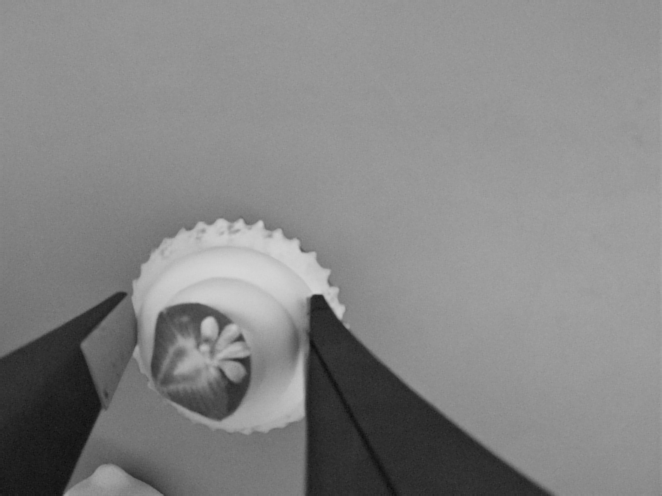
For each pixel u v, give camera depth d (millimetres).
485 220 163
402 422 63
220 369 88
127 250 162
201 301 104
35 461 62
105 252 162
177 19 152
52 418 70
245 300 107
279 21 153
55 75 153
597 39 155
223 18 152
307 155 159
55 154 157
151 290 113
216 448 173
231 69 155
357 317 167
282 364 110
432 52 156
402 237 164
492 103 158
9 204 159
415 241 164
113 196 160
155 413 170
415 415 64
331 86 157
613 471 180
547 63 156
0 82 152
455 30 155
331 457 56
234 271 112
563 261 166
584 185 163
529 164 161
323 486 52
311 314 102
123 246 162
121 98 155
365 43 155
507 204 163
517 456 176
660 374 174
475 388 171
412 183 161
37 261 162
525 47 156
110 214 160
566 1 153
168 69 154
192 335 88
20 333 165
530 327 169
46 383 71
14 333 165
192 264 112
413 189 162
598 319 169
